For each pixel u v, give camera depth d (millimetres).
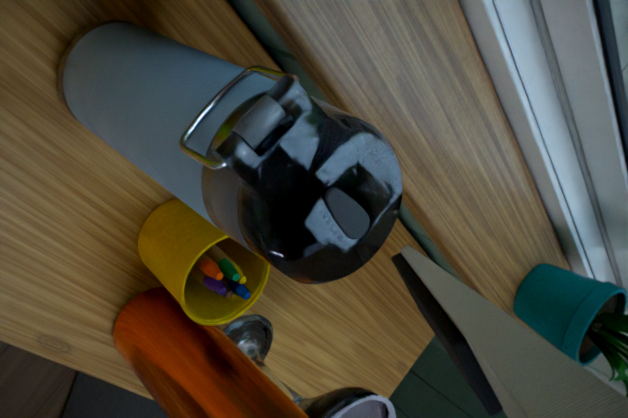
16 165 420
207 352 460
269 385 441
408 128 398
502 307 595
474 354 76
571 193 554
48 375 1446
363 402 528
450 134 430
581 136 509
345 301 724
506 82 432
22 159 421
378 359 823
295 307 670
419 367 2106
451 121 425
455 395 1999
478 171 472
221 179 266
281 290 644
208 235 458
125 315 513
